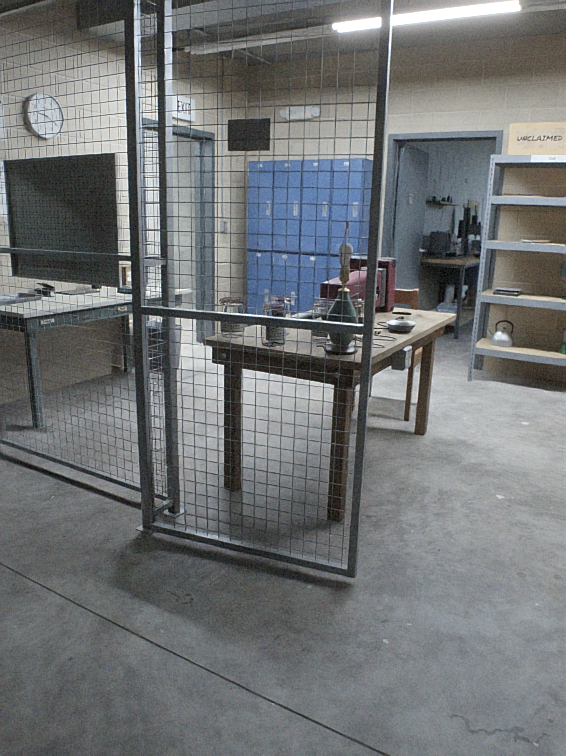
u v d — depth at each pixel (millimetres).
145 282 2154
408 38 4670
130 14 1848
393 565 2204
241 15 3608
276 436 3493
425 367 3459
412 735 1449
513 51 4517
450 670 1675
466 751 1402
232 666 1674
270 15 4236
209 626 1841
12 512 2502
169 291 2280
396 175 5323
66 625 1816
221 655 1717
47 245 2667
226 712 1510
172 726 1459
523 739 1435
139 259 2058
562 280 4482
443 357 5667
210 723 1473
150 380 4598
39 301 3640
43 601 1927
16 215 2673
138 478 2879
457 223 8268
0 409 3817
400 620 1893
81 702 1520
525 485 2910
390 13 1587
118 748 1386
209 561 2199
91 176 2433
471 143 8326
